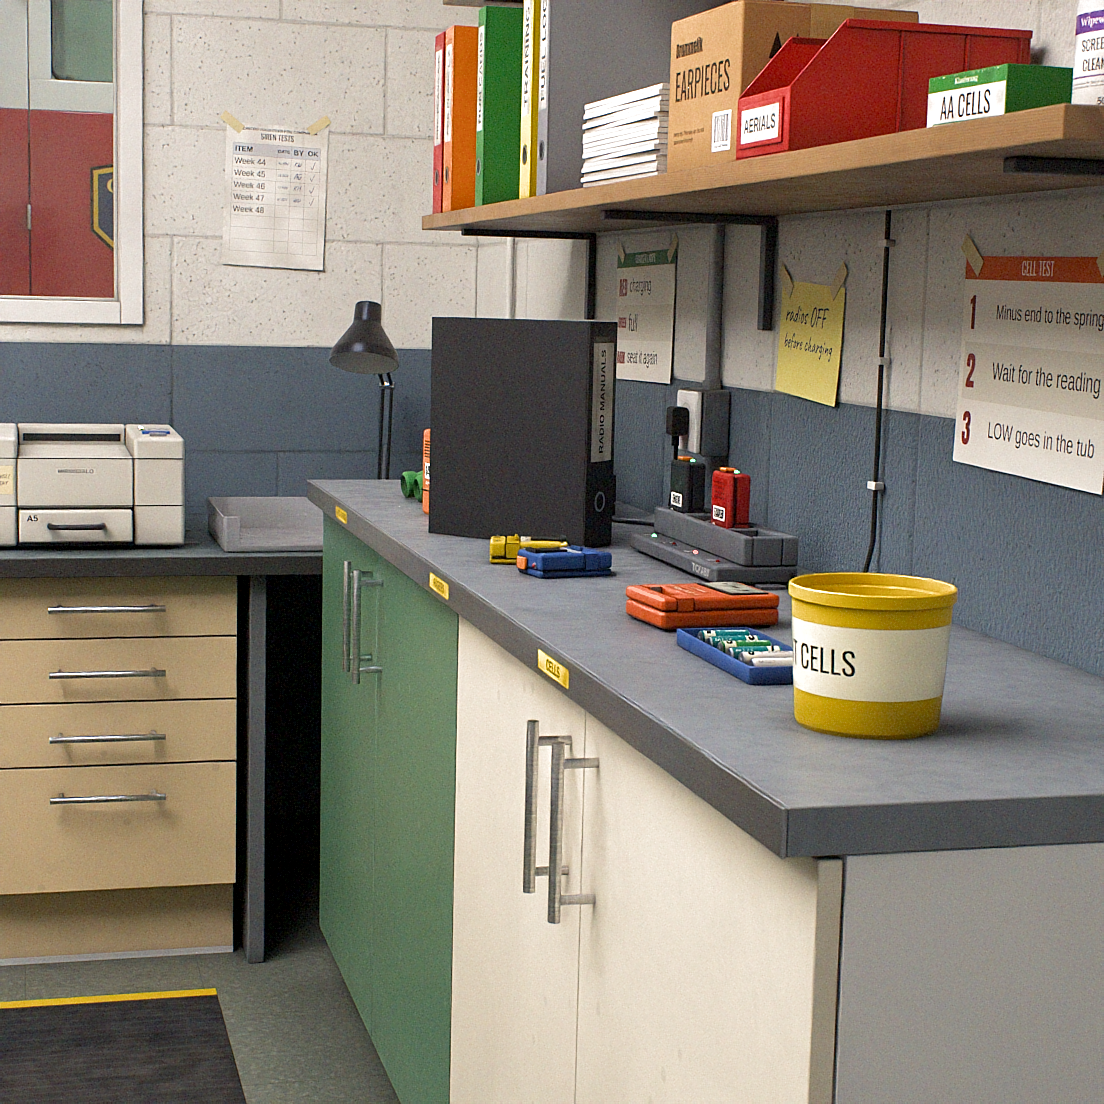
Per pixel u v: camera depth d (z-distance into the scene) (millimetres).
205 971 3571
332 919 3395
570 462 2567
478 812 2278
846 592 1585
